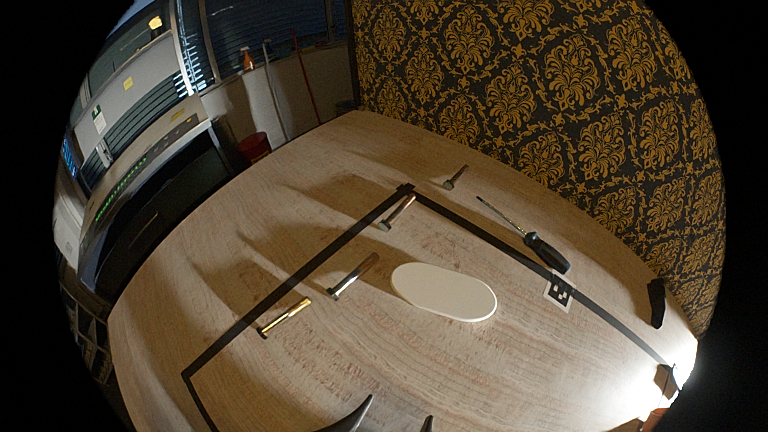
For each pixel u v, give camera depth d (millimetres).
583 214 389
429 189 448
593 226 364
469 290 289
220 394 186
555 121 338
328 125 669
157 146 554
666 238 192
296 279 328
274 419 180
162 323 240
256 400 195
